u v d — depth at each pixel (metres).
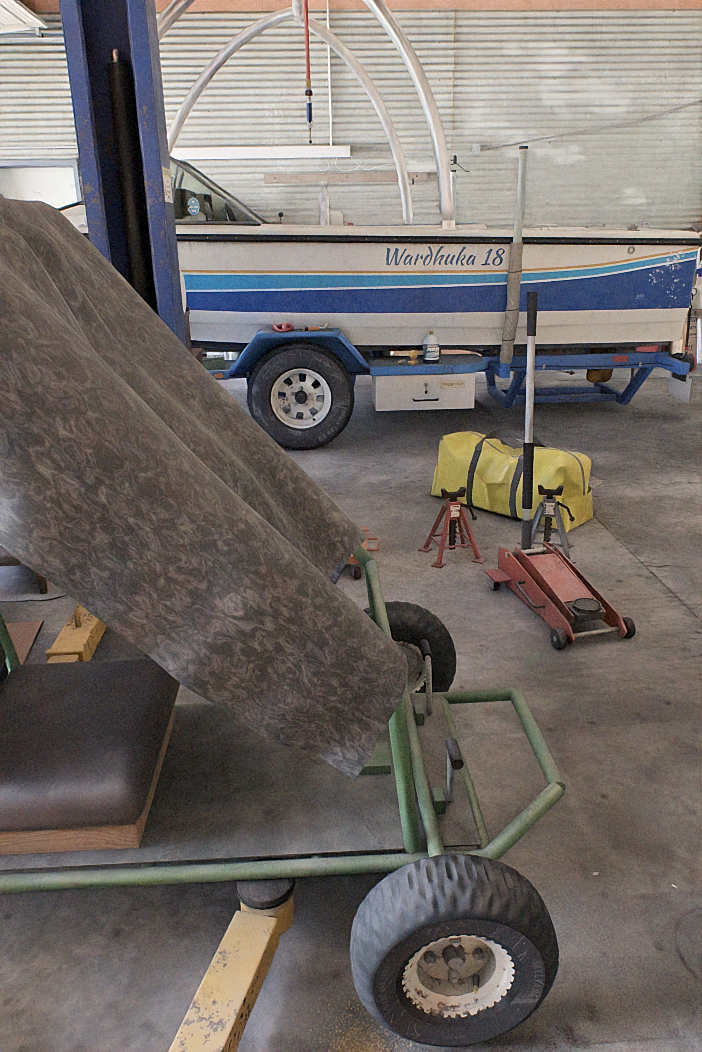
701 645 2.539
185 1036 1.205
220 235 4.537
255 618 1.206
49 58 7.942
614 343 5.183
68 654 2.319
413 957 1.216
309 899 1.596
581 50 8.161
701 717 2.165
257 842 1.487
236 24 7.924
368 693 1.308
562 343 4.995
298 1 5.250
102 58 2.608
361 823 1.531
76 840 1.464
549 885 1.619
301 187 8.478
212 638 1.198
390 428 5.442
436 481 3.971
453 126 8.361
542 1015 1.351
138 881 1.424
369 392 6.693
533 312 2.706
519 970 1.227
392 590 2.971
